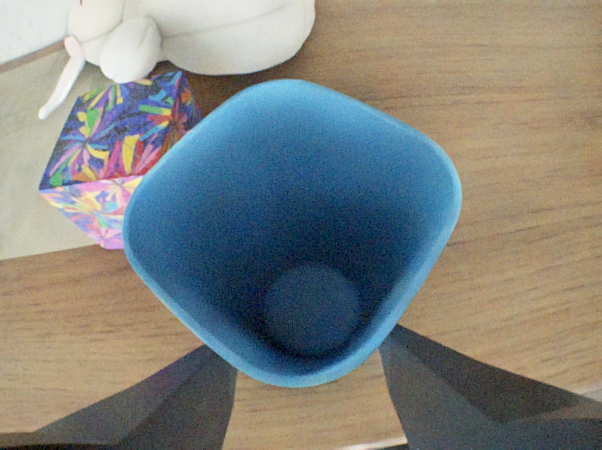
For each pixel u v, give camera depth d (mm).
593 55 229
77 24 206
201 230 102
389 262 112
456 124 202
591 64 224
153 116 140
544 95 210
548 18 260
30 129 254
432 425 57
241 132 94
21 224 203
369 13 271
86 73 281
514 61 229
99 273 179
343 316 153
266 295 160
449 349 65
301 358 138
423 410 61
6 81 312
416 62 233
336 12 276
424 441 61
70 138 141
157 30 183
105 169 128
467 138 196
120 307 168
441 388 54
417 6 274
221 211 106
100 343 159
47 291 177
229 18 168
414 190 85
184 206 91
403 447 594
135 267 66
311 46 252
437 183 75
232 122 90
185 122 157
